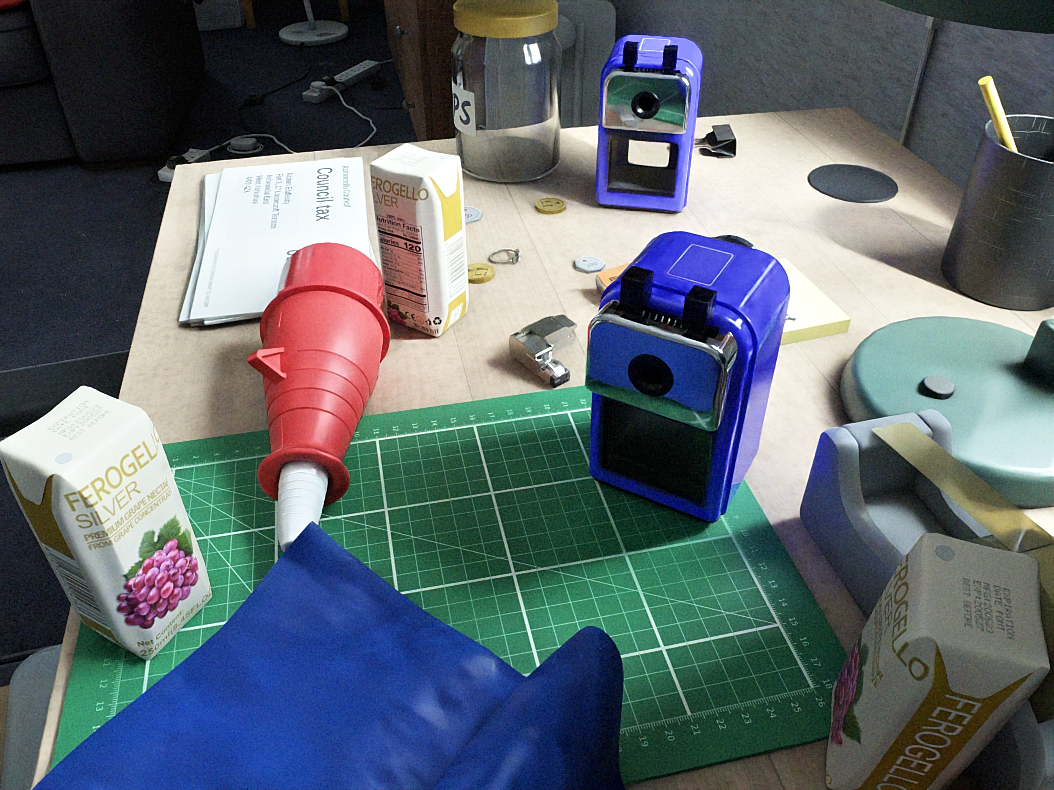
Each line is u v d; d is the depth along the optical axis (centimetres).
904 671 23.9
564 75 168.5
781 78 115.8
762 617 35.2
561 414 45.4
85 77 228.8
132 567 30.5
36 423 29.2
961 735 24.3
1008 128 49.2
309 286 43.2
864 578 34.9
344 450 40.0
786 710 31.9
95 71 228.3
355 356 42.0
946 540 24.9
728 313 32.7
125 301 192.2
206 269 55.9
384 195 46.6
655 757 30.5
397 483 41.4
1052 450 40.4
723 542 38.4
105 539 29.2
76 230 219.0
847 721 27.3
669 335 32.1
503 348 50.5
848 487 35.8
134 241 214.0
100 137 239.4
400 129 270.0
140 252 209.6
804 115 79.6
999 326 48.7
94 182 241.6
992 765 28.6
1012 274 52.3
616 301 34.1
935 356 46.1
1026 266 51.7
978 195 52.1
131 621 31.8
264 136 264.7
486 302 54.4
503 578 36.9
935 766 25.8
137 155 244.6
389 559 37.7
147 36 234.1
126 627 31.9
